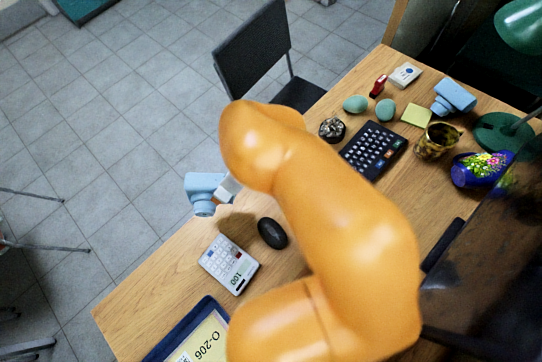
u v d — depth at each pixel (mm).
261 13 956
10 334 1382
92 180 1736
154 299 684
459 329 300
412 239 169
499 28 521
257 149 247
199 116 1866
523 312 241
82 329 1354
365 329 188
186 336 637
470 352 274
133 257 1486
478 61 1240
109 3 2544
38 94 2148
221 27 2255
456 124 803
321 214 179
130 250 1505
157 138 1824
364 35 2028
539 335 212
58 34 2471
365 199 175
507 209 419
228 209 767
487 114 787
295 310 211
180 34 2275
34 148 1908
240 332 213
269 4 968
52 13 2586
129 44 2293
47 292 1455
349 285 167
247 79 1065
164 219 1563
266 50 1068
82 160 1814
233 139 267
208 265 689
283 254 696
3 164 1876
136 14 2470
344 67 1912
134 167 1743
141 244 1513
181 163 1716
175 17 2385
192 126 1835
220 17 2314
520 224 355
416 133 805
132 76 2117
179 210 1577
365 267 159
